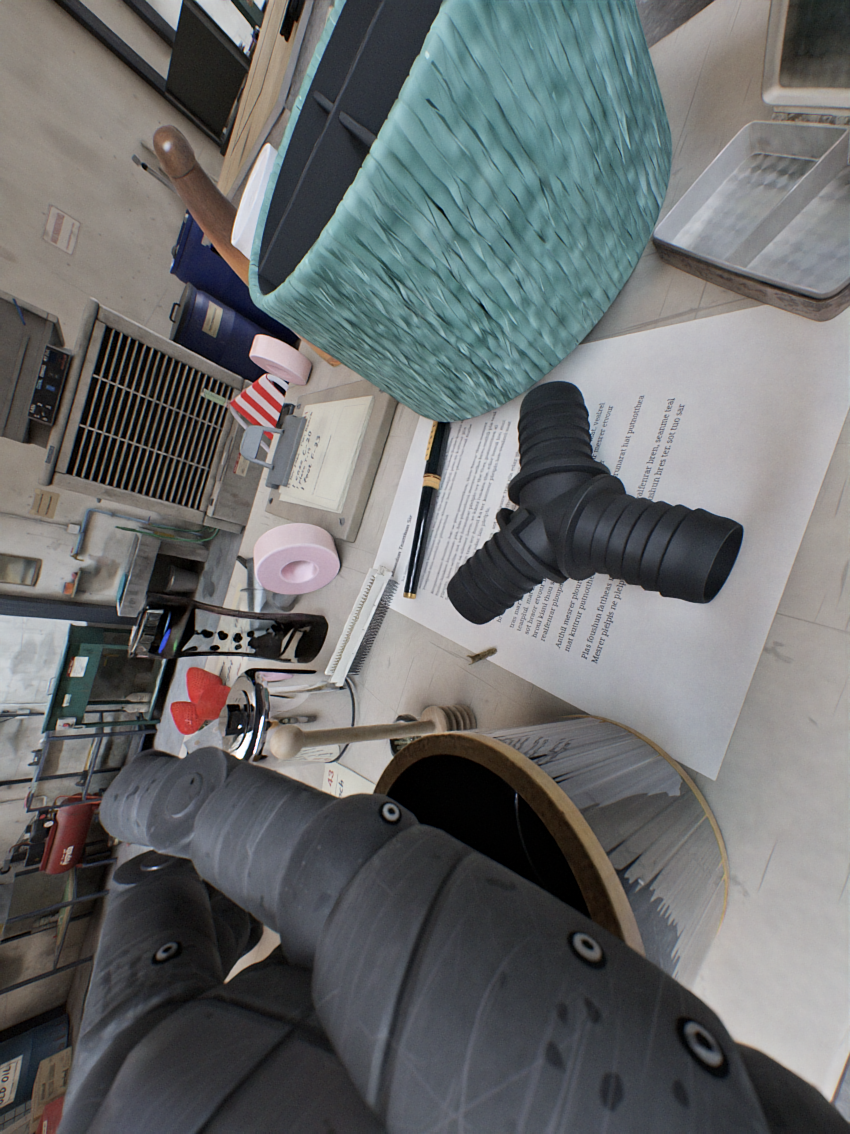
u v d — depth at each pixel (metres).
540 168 0.130
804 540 0.132
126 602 3.636
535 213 0.138
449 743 0.109
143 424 2.484
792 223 0.150
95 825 4.406
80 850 4.049
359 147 0.177
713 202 0.173
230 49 2.742
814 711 0.122
